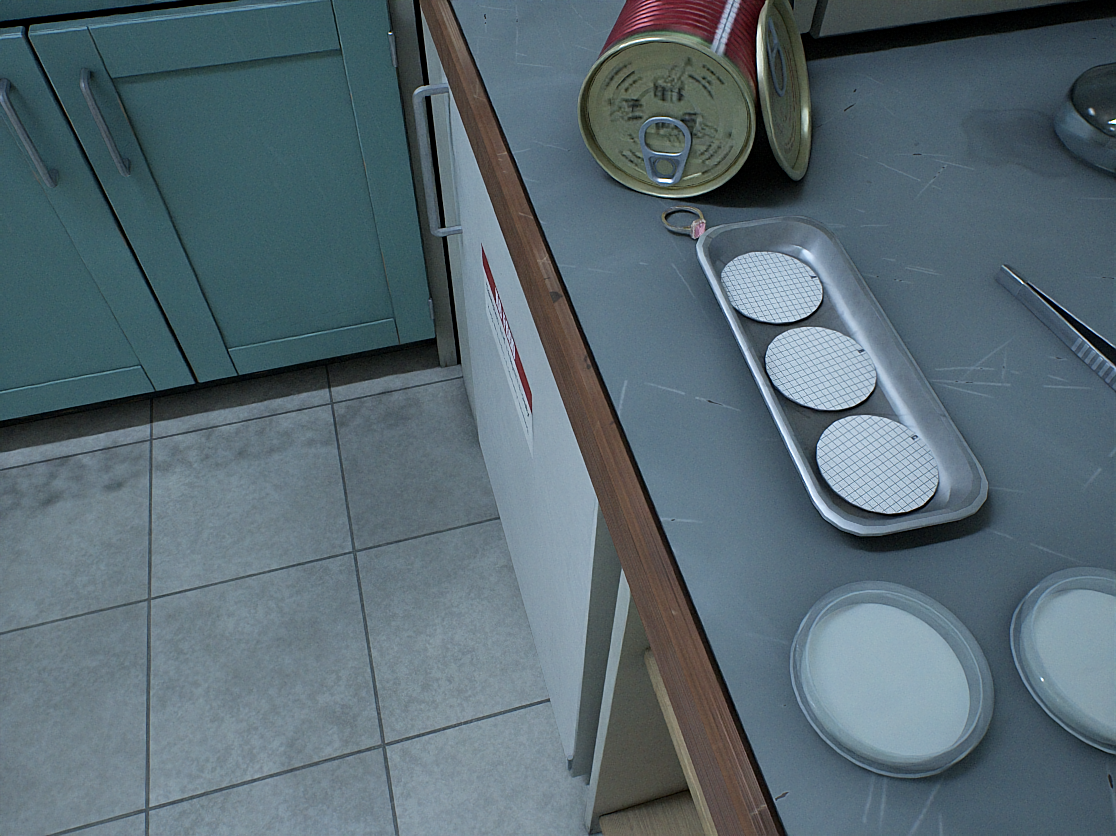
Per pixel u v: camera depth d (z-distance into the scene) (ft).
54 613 4.126
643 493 1.097
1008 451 1.148
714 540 1.059
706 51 1.237
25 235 3.655
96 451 4.703
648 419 1.172
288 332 4.479
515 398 2.780
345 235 4.105
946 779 0.891
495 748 3.772
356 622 4.120
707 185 1.429
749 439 1.154
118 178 3.558
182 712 3.848
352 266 4.260
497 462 3.833
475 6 1.847
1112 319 1.301
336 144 3.724
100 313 4.066
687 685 0.959
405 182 3.953
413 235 4.199
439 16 1.824
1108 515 1.089
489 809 3.620
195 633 4.075
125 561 4.300
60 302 3.959
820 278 1.332
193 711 3.851
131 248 3.866
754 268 1.334
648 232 1.407
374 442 4.768
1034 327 1.289
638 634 2.000
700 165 1.407
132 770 3.694
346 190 3.915
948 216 1.443
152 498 4.526
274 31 3.274
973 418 1.181
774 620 0.996
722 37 1.276
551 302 1.304
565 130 1.576
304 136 3.655
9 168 3.415
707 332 1.273
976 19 1.844
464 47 1.739
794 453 1.079
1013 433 1.167
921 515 1.025
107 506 4.492
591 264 1.359
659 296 1.317
